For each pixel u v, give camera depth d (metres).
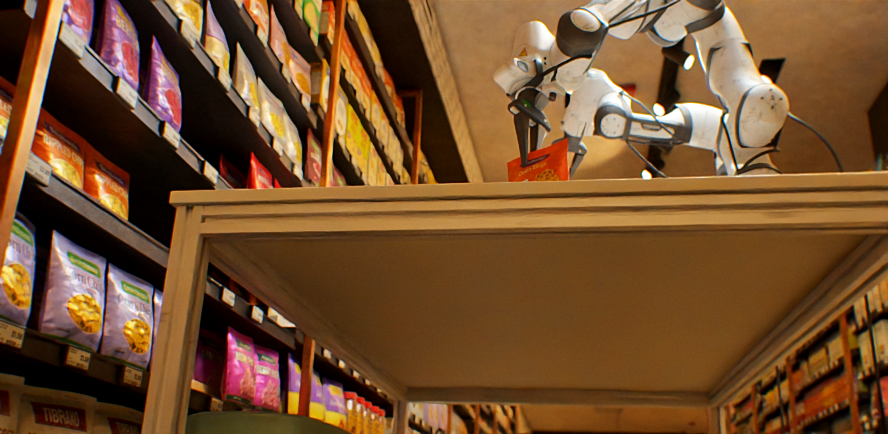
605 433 20.165
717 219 1.151
